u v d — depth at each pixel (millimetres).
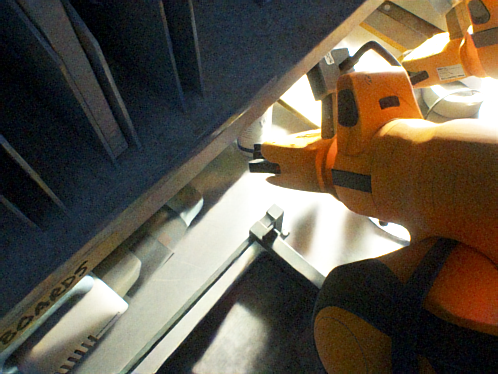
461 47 582
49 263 202
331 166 405
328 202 713
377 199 343
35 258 203
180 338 617
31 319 203
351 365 268
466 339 219
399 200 327
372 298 262
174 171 222
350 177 361
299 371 596
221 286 650
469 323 231
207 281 564
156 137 234
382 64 827
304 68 271
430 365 232
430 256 290
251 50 263
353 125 360
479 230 275
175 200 648
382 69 371
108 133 212
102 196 218
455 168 279
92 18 237
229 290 632
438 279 278
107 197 218
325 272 660
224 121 232
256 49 263
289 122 787
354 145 358
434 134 307
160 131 236
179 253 673
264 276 656
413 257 297
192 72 233
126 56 241
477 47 556
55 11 151
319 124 764
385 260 297
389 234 688
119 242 222
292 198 717
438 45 625
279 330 620
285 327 622
